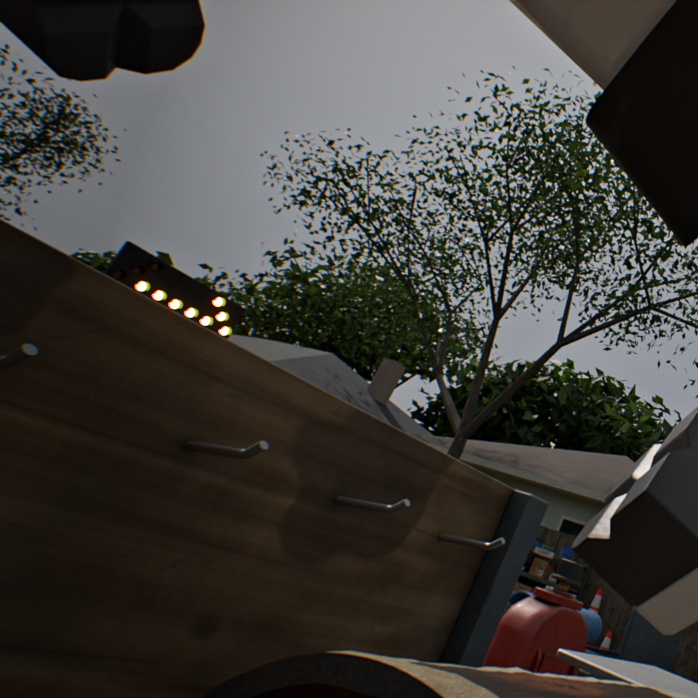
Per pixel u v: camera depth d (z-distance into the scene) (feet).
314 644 1.927
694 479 0.222
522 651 5.190
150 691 1.550
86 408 1.369
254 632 1.761
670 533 0.211
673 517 0.207
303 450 1.816
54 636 1.370
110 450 1.417
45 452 1.318
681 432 0.238
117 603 1.467
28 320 1.266
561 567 5.853
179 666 1.602
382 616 2.133
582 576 31.991
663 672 3.308
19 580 1.306
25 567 1.312
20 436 1.279
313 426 1.832
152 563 1.520
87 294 1.344
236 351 1.623
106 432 1.407
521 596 17.330
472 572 2.474
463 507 2.387
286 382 1.747
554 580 30.416
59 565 1.363
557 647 5.549
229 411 1.628
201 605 1.630
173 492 1.540
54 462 1.333
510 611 5.418
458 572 2.410
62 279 1.304
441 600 2.354
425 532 2.245
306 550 1.864
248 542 1.715
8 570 1.289
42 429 1.309
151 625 1.535
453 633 2.411
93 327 1.361
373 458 2.021
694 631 28.862
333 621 1.973
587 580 31.799
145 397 1.463
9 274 1.232
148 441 1.480
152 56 0.250
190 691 1.633
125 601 1.481
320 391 1.836
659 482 0.212
